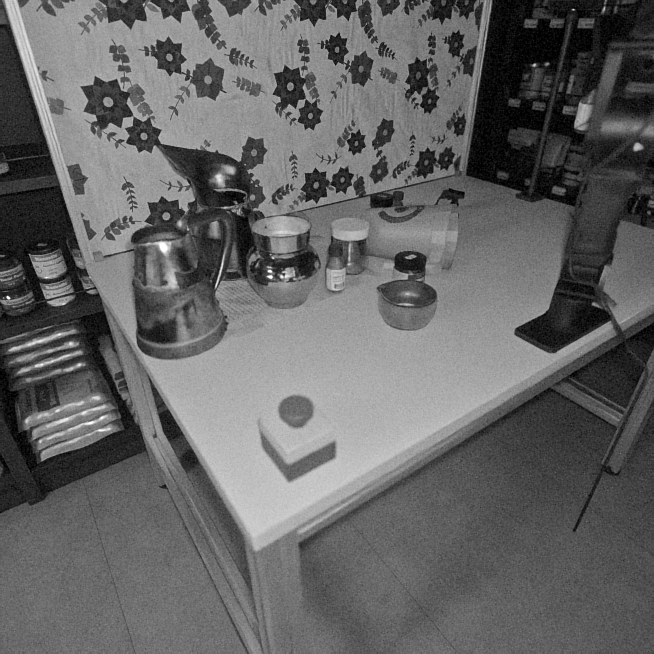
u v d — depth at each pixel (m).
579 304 0.767
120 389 1.417
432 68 1.370
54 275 1.180
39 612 1.138
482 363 0.739
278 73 1.121
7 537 1.304
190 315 0.734
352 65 1.221
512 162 2.346
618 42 0.503
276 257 0.819
